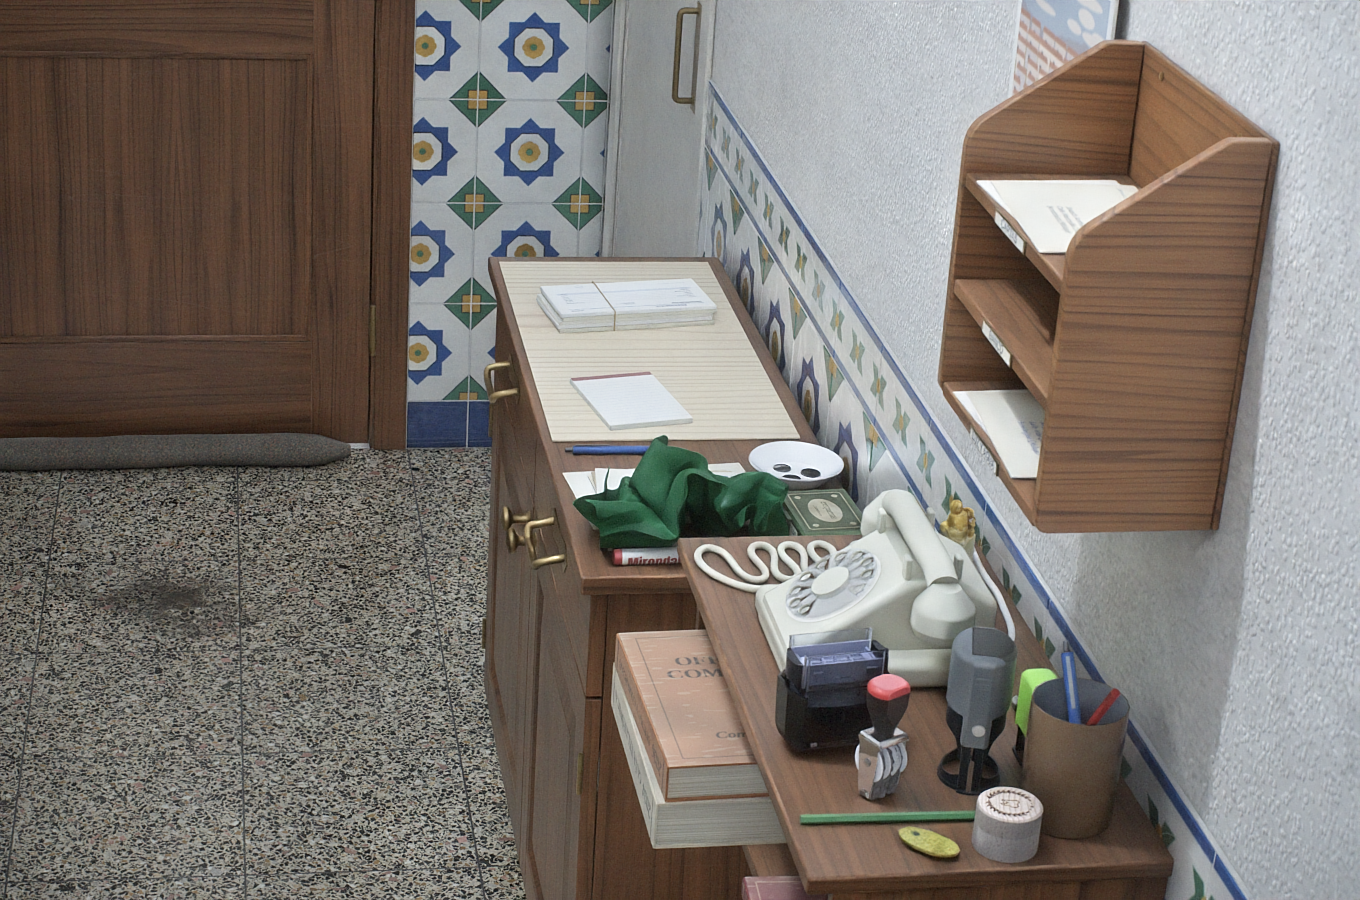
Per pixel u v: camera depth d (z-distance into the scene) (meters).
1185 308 1.698
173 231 4.554
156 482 4.578
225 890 3.381
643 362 3.109
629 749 2.222
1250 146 1.657
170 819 3.534
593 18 4.515
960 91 2.393
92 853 3.439
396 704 3.884
